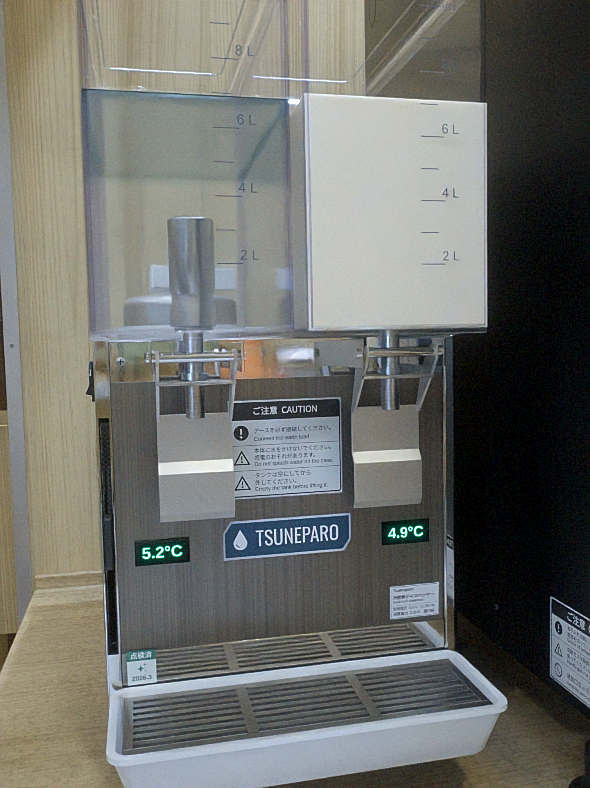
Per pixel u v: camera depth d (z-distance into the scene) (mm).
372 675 573
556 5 530
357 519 588
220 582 567
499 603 650
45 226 1029
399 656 600
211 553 564
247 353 558
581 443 520
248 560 571
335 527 584
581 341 515
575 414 526
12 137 1011
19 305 1028
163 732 495
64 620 934
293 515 576
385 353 515
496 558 652
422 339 557
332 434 578
